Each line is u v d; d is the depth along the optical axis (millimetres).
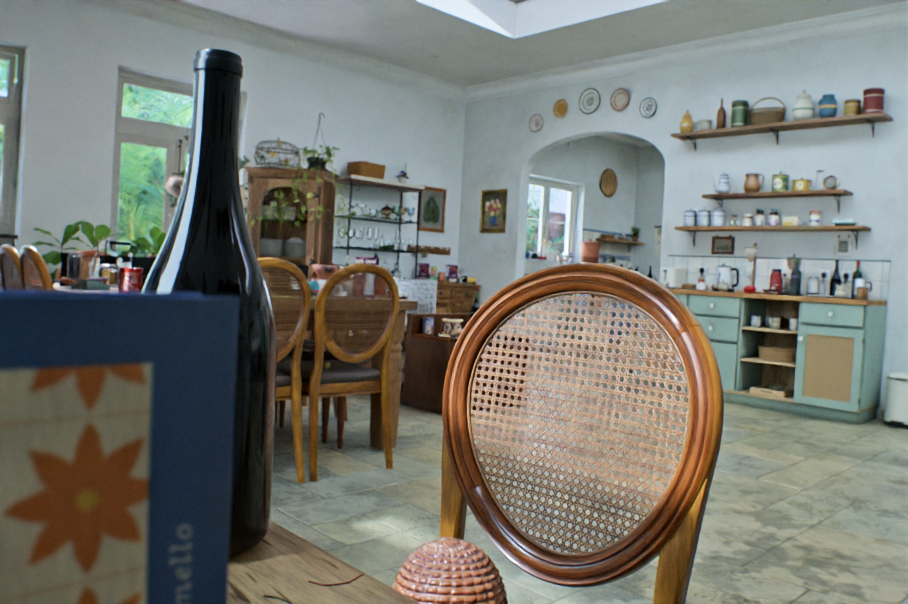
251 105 6886
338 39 7012
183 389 185
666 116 6852
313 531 2565
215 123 428
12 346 155
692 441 904
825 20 5679
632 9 5816
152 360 179
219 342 192
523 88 8103
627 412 996
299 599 378
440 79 8304
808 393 5398
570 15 6251
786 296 5518
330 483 3155
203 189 425
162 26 6254
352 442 3927
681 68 6744
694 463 892
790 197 5991
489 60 7463
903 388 5120
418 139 8335
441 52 7275
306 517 2705
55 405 162
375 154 7928
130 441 175
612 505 986
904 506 3183
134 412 176
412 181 8309
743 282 6272
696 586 2249
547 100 7900
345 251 7728
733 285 6147
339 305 3216
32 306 158
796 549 2604
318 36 6946
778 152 6077
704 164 6565
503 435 1115
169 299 181
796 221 5785
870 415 5372
